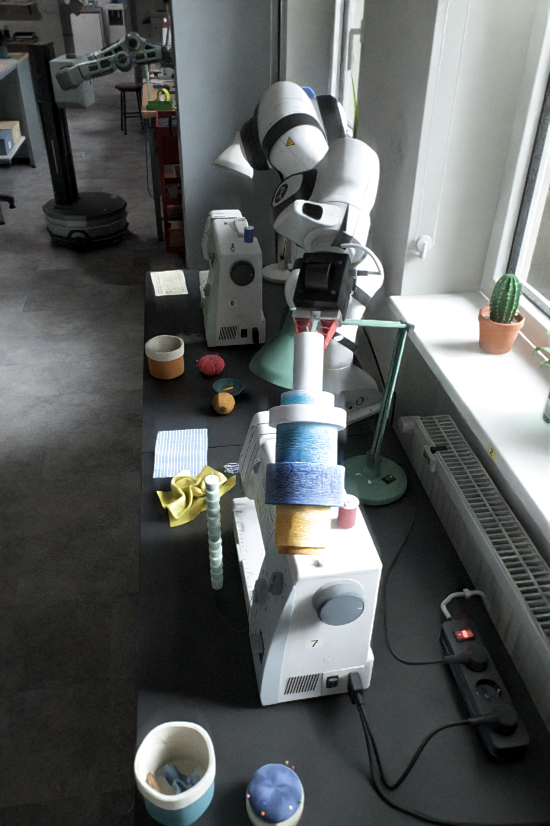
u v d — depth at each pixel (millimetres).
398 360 1276
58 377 3187
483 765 932
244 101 3008
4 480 2557
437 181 1457
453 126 1396
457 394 1239
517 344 1399
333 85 2799
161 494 1375
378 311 1786
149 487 1413
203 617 1136
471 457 1496
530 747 955
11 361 3308
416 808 884
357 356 2034
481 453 1544
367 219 941
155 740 886
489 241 1553
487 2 1275
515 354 1363
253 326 1893
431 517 1347
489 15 1288
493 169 1461
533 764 934
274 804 841
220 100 2990
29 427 2847
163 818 848
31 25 9178
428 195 1472
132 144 7178
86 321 3680
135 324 3657
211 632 1111
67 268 4303
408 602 1168
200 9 2783
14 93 6016
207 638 1101
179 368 1774
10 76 5937
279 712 994
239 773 919
